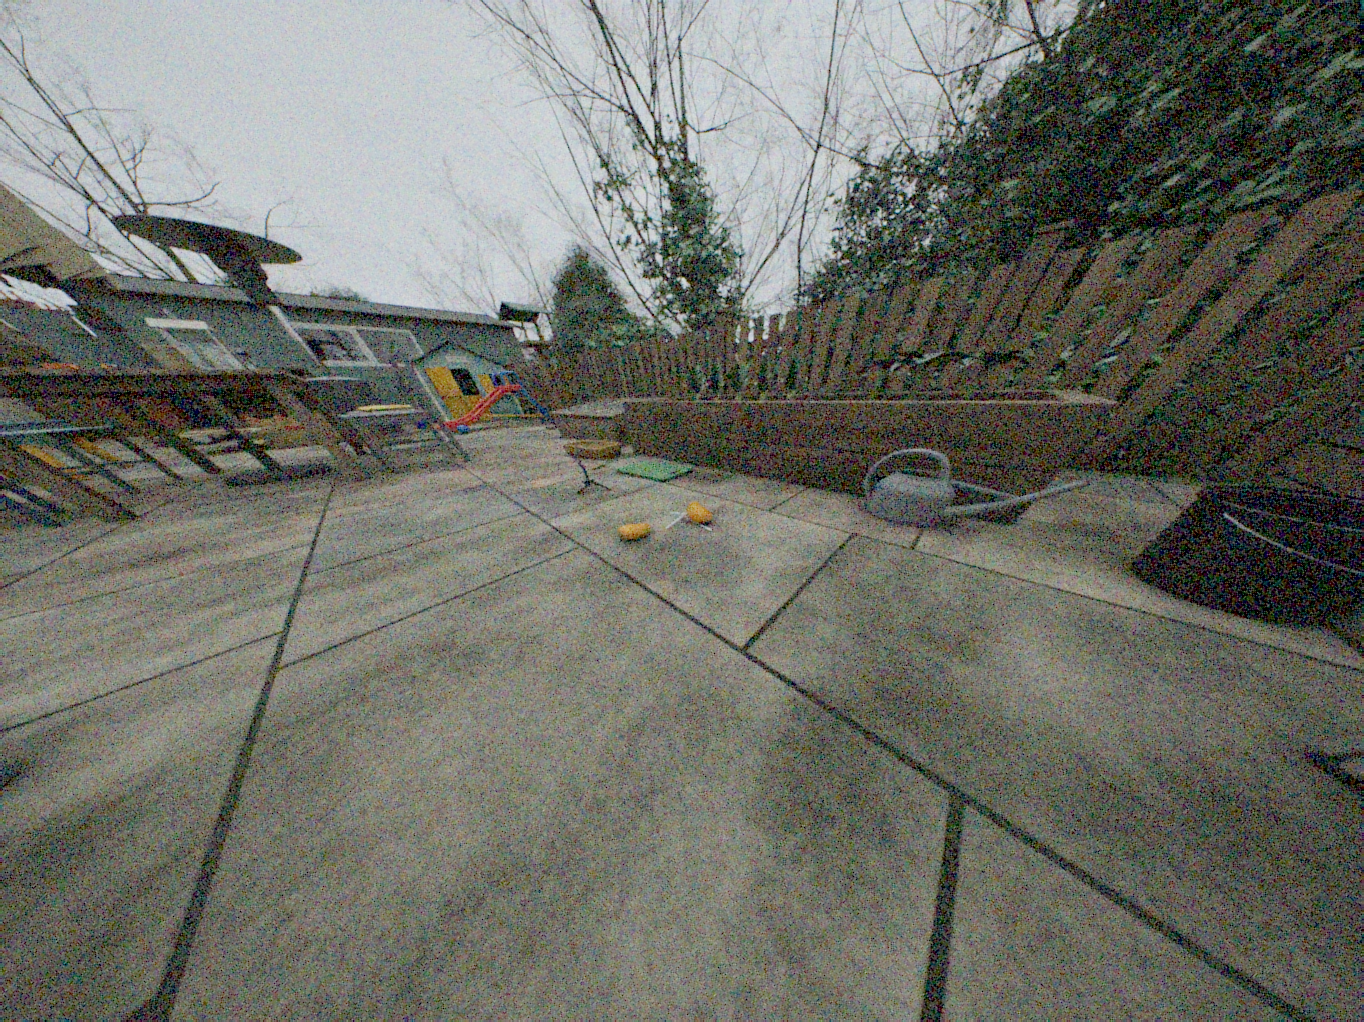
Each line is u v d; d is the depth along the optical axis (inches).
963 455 33.82
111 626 24.47
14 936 10.10
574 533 37.01
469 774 13.89
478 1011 8.54
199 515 48.86
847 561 28.88
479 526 40.19
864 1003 8.42
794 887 10.40
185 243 82.97
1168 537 23.08
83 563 34.92
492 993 8.79
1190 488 42.30
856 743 14.43
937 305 120.92
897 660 18.56
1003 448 31.27
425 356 160.54
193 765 14.71
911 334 53.33
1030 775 13.01
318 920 10.15
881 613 22.32
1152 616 20.99
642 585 26.88
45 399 177.09
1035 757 13.61
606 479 58.76
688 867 10.93
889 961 9.00
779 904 10.07
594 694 17.30
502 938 9.67
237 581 29.98
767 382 64.97
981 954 9.04
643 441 75.58
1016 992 8.46
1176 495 40.23
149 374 43.47
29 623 25.25
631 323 240.58
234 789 13.82
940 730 14.80
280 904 10.51
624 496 49.03
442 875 10.99
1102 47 117.02
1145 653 18.31
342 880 10.98
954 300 47.78
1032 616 21.44
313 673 19.44
